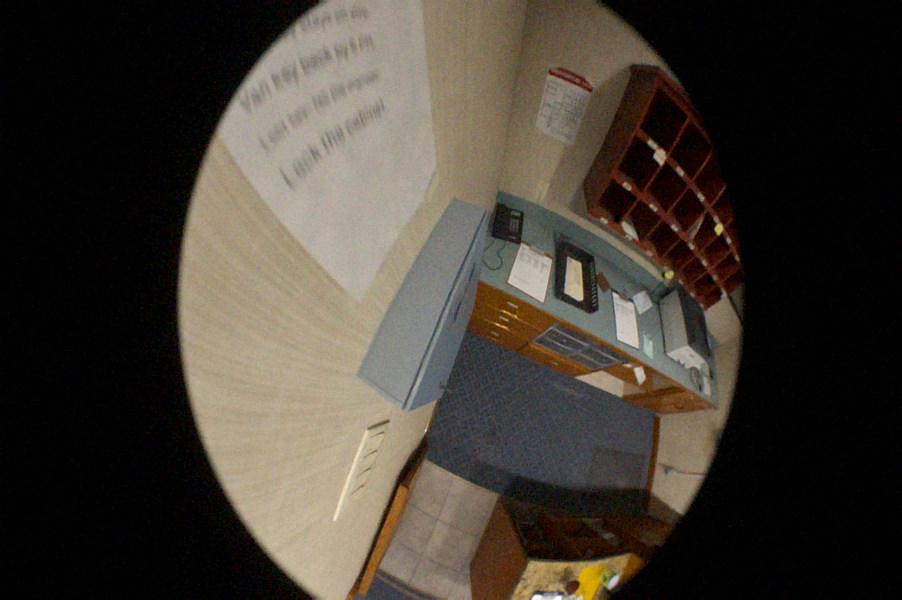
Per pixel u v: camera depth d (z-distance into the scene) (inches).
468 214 12.70
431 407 43.78
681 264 17.12
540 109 21.52
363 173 4.73
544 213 37.07
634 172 17.27
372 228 6.12
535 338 44.14
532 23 11.01
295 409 4.27
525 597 11.99
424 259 10.86
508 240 36.09
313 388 5.13
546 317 32.34
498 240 36.66
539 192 34.24
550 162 28.19
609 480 39.56
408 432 24.60
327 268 4.61
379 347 8.53
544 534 30.78
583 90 15.56
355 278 6.02
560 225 37.15
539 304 30.55
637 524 21.67
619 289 32.57
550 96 19.04
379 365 8.15
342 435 7.54
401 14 2.37
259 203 2.09
